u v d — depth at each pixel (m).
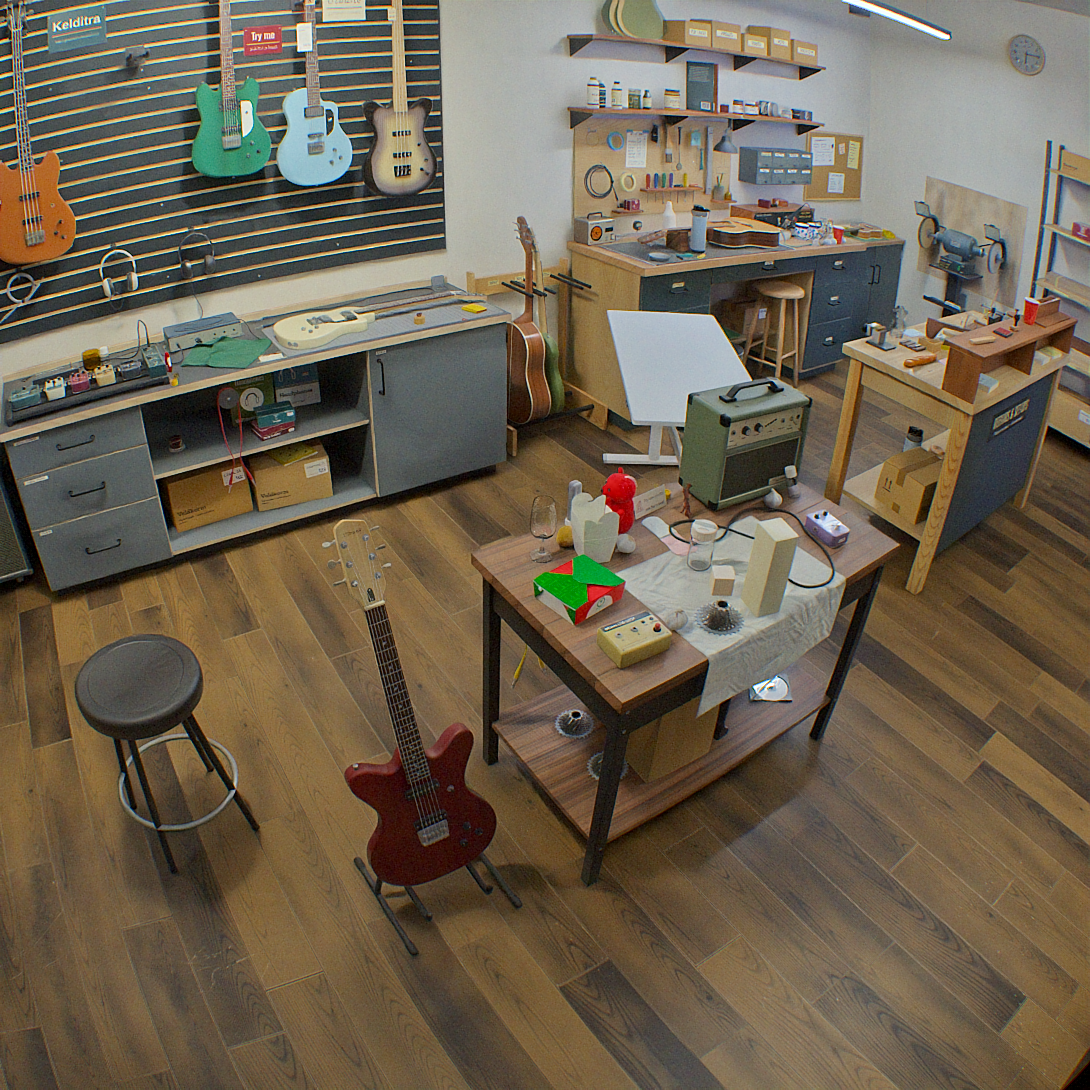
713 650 1.591
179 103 2.883
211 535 3.246
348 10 3.023
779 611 1.690
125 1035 1.414
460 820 1.814
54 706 2.450
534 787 2.200
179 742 2.349
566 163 3.924
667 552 1.917
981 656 2.476
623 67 3.817
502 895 1.869
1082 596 2.681
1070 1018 1.104
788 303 4.627
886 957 1.513
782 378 4.820
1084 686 2.215
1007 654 2.459
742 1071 1.317
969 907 1.573
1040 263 4.006
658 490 2.087
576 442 4.090
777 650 1.702
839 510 2.050
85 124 2.723
